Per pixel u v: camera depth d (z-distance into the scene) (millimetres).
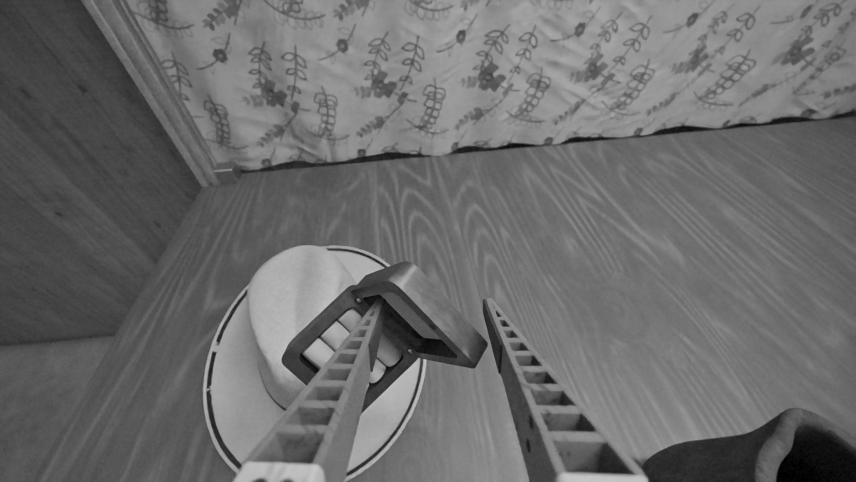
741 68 696
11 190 824
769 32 644
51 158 770
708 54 681
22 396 1207
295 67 603
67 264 1033
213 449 360
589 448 83
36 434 1114
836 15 637
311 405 97
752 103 768
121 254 1021
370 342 133
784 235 541
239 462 345
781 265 499
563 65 645
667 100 730
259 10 539
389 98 679
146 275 1103
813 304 451
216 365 422
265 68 615
